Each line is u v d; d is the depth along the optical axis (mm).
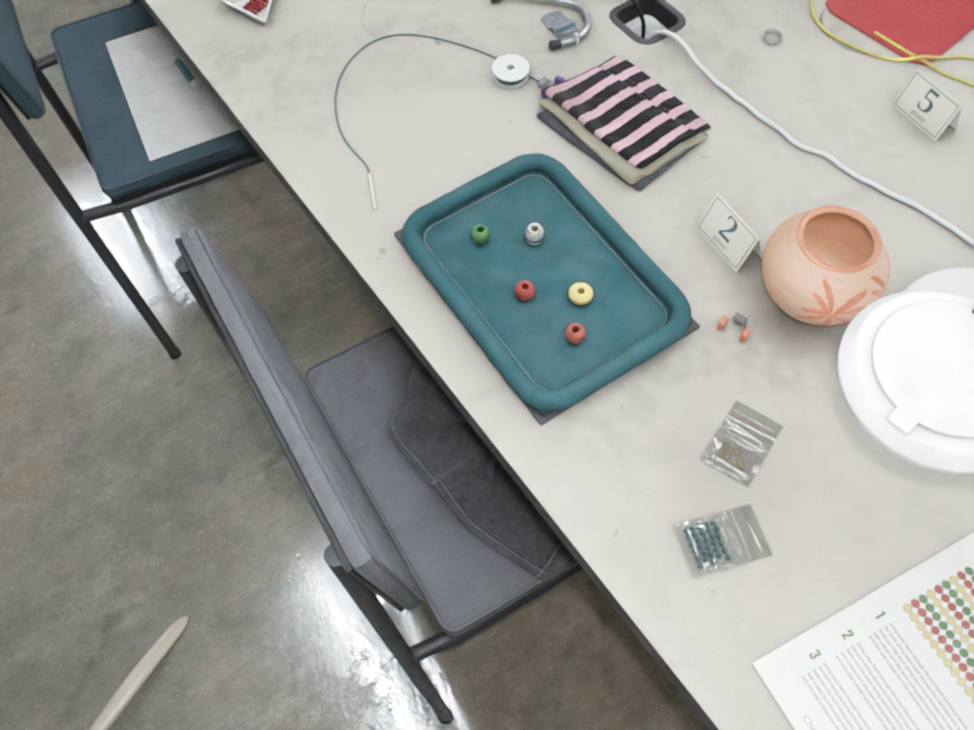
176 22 1159
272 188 1977
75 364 1768
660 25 2209
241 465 1657
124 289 1569
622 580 794
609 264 950
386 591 809
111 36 1546
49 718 1445
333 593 1538
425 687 1191
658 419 870
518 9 1158
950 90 1076
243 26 1153
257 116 1075
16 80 1175
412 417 1140
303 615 1520
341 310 1818
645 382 890
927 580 786
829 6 1147
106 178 1389
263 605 1530
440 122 1064
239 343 829
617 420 870
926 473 838
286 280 1857
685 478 840
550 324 915
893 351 590
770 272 875
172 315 1820
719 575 795
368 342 1239
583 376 870
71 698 1460
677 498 830
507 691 1455
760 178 1014
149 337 1795
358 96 1088
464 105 1077
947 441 562
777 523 817
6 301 1845
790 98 1074
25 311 1832
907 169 1017
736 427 864
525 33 1136
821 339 910
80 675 1478
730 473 841
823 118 1057
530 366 892
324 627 1510
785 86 1083
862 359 592
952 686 743
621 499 831
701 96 1078
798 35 1126
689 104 1071
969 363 583
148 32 1547
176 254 1895
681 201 1000
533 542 1089
